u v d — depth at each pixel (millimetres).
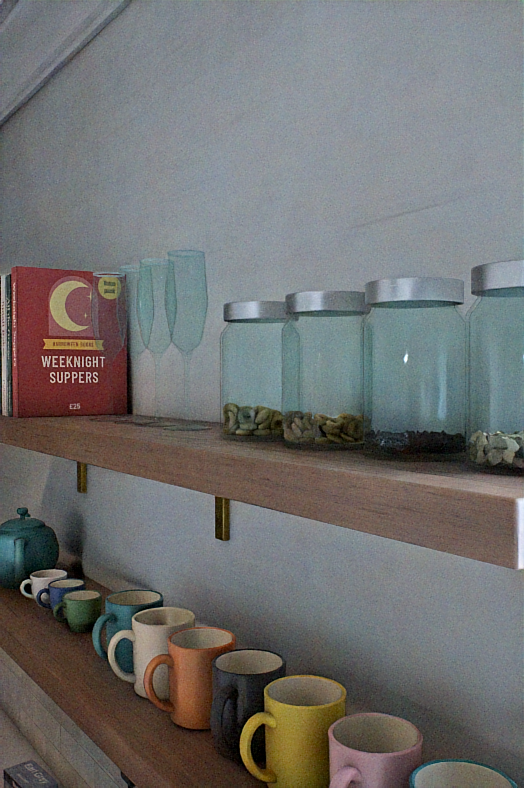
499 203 728
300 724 739
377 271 867
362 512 538
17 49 1785
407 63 824
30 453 1907
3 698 2110
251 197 1076
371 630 885
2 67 1888
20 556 1441
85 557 1614
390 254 850
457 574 778
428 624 811
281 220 1018
